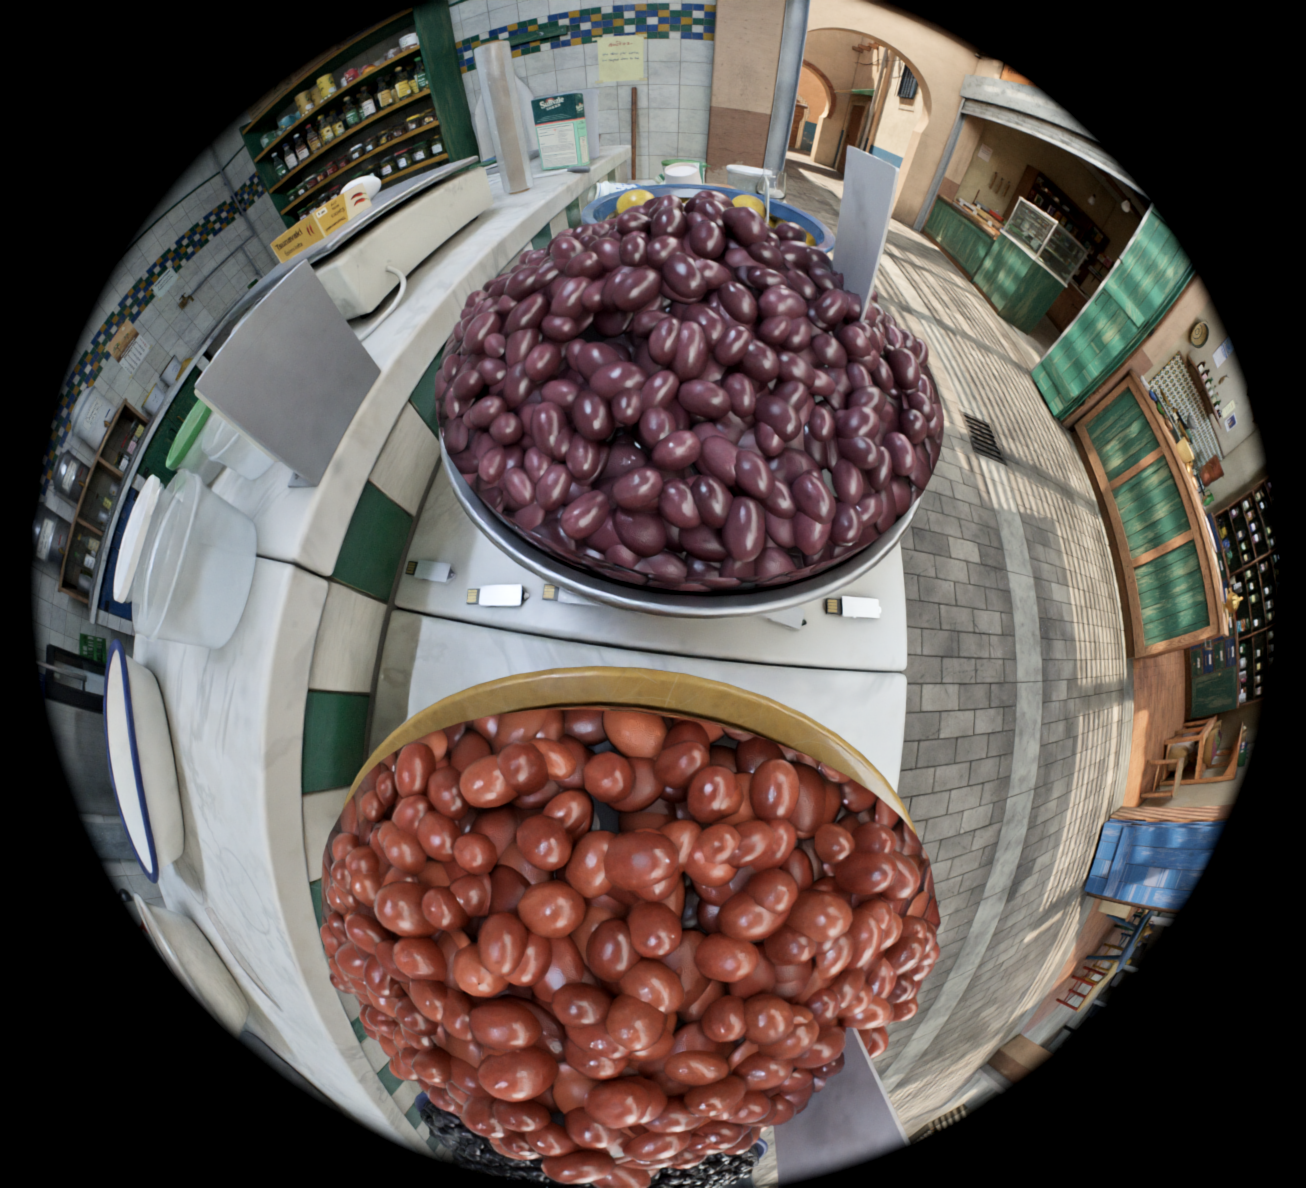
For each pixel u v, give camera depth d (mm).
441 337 242
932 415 142
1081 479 1348
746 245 119
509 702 150
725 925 68
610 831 89
